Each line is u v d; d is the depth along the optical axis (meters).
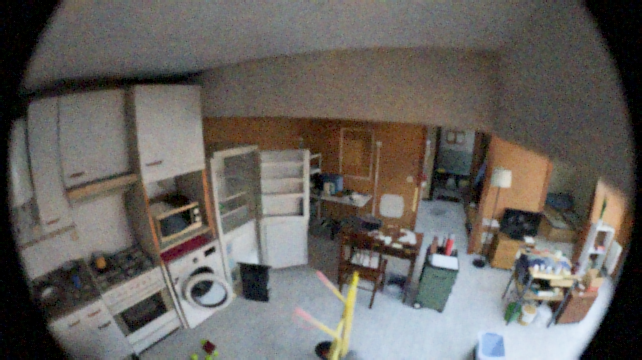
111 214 1.695
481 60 0.940
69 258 1.288
